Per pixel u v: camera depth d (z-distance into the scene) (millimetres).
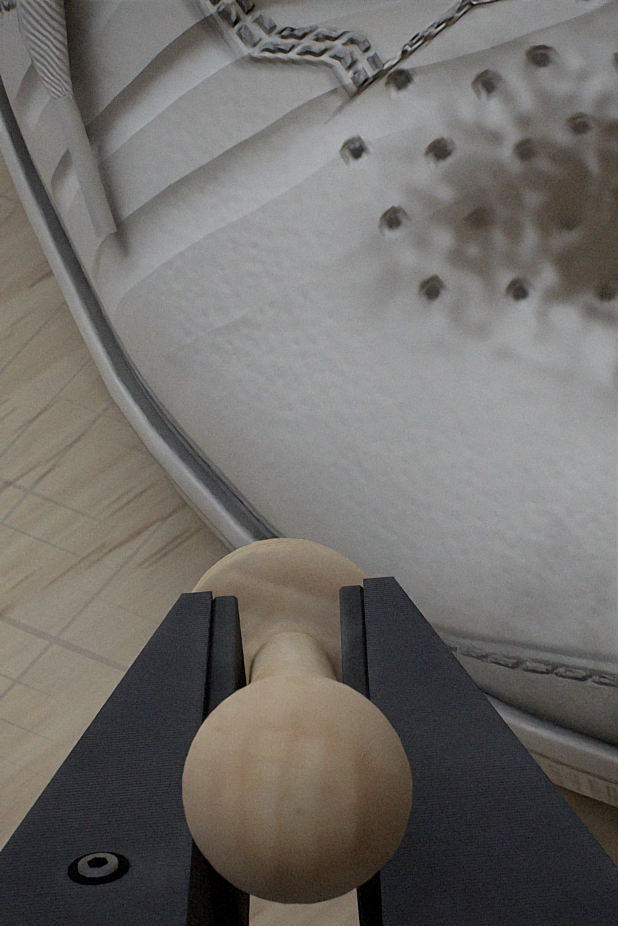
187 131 271
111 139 275
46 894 167
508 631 261
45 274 326
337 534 269
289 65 269
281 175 268
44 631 313
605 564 255
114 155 276
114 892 167
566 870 164
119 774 182
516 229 262
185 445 288
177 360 276
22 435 320
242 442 273
